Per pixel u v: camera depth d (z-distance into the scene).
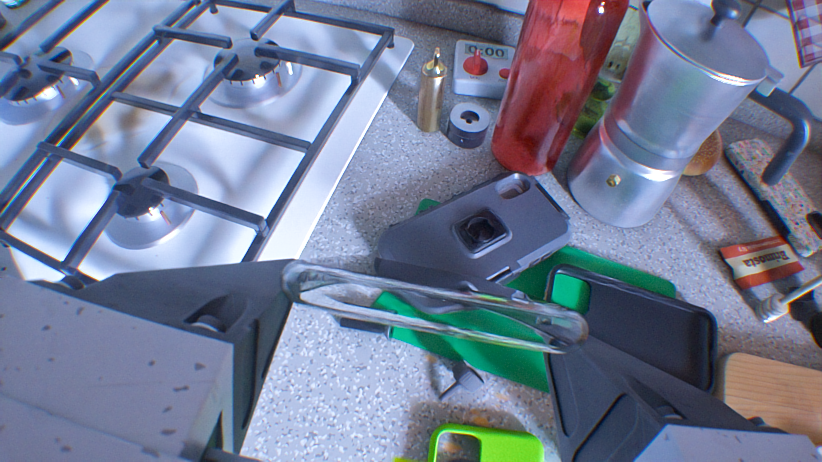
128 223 0.354
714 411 0.085
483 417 0.300
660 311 0.345
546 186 0.411
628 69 0.306
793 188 0.423
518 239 0.357
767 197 0.408
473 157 0.424
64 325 0.055
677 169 0.331
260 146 0.410
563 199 0.405
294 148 0.387
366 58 0.487
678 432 0.070
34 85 0.414
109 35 0.501
